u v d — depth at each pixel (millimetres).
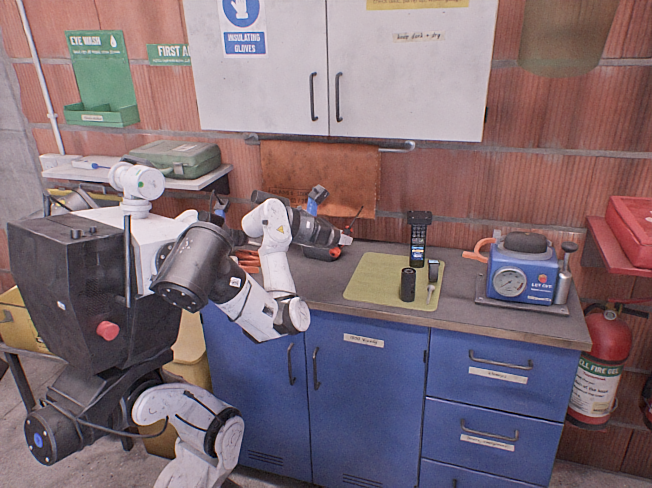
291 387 1574
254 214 1166
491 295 1341
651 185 1405
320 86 1326
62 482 1902
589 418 1595
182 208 1945
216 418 1340
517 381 1305
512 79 1391
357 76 1285
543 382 1283
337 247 1295
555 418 1320
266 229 1126
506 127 1450
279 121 1406
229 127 1463
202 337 1742
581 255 1542
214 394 1702
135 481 1893
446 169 1557
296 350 1498
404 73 1247
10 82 1922
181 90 1719
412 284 1329
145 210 1019
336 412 1561
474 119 1244
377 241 1727
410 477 1586
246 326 1006
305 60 1308
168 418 1121
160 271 907
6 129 2012
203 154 1636
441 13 1164
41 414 954
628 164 1399
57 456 945
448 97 1240
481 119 1239
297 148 1585
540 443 1371
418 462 1551
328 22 1249
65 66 1822
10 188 2152
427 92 1250
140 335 982
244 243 1580
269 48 1324
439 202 1612
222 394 1690
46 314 937
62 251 828
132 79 1756
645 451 1786
